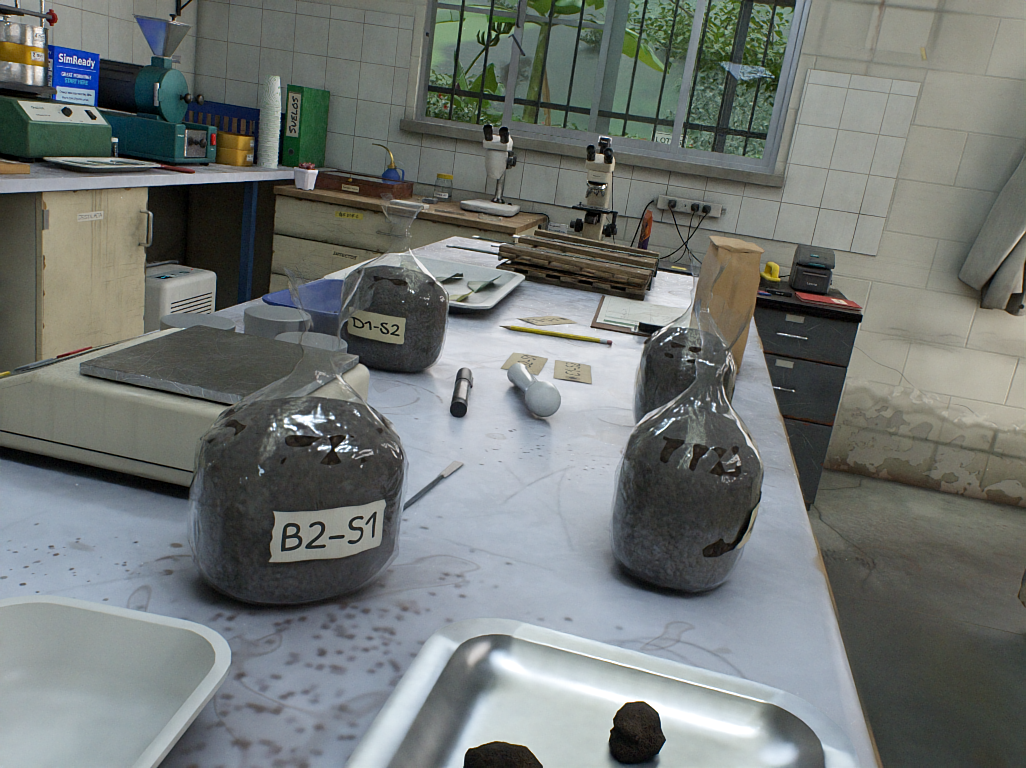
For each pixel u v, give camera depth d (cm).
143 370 66.8
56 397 65.7
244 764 41.4
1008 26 339.3
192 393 65.2
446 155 390.4
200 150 315.8
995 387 369.7
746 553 71.3
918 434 379.9
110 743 40.9
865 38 349.2
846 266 369.8
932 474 382.6
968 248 359.5
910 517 348.0
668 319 161.9
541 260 181.4
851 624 258.2
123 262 265.8
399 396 97.3
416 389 100.6
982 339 366.4
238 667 48.1
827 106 356.7
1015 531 350.1
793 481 89.6
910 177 357.5
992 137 348.8
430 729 43.4
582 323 149.7
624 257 198.3
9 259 234.7
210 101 392.7
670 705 48.5
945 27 343.3
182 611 52.4
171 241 411.2
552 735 45.8
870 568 297.0
